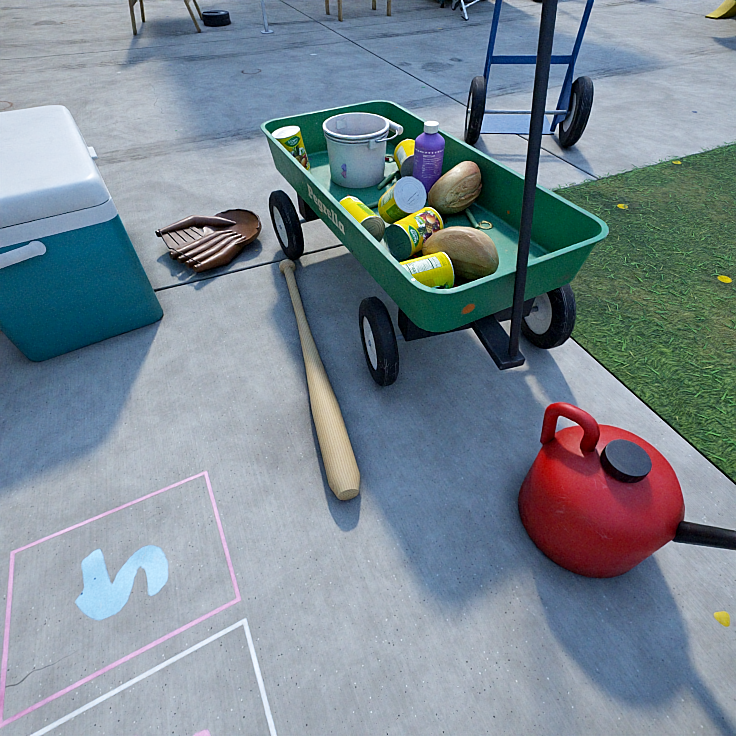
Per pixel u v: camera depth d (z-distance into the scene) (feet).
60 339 3.419
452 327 2.496
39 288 3.103
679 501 2.024
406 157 3.616
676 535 2.017
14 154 3.127
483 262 2.580
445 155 3.695
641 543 1.969
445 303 2.292
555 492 2.124
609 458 2.028
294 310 3.707
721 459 2.798
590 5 5.424
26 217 2.797
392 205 3.027
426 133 3.283
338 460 2.597
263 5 11.008
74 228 2.970
